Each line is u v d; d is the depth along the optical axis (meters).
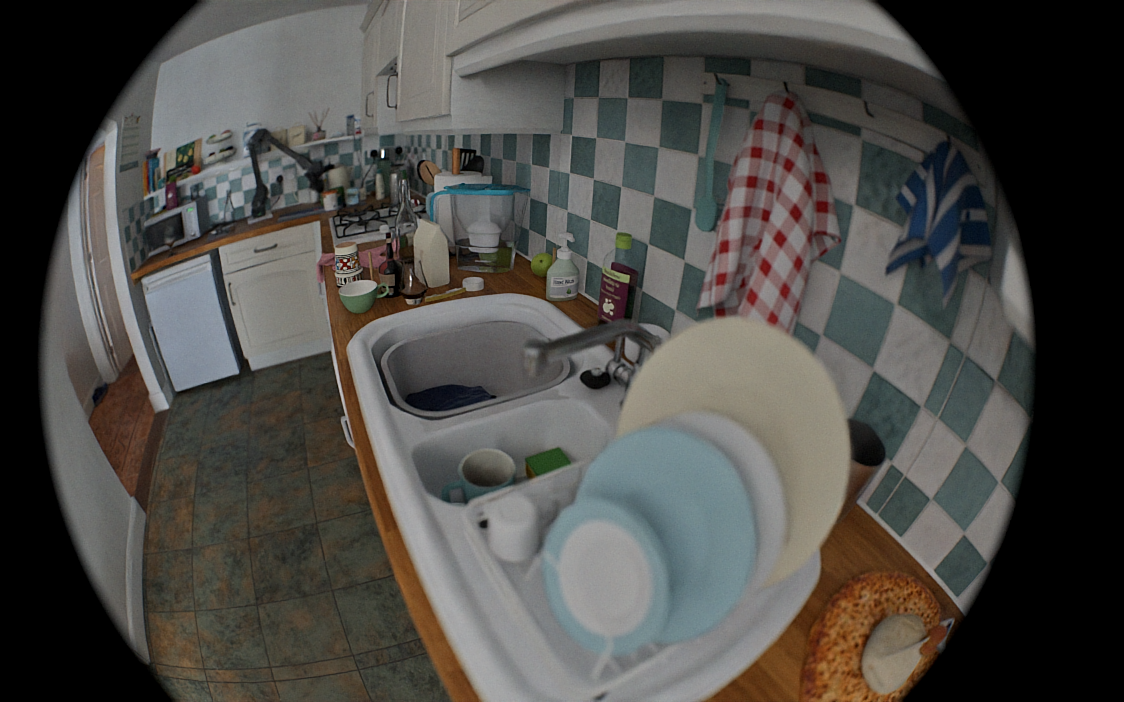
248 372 2.267
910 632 0.223
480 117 0.858
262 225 1.905
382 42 1.324
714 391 0.392
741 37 0.361
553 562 0.344
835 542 0.430
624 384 0.668
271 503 1.468
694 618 0.281
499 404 0.691
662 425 0.389
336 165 2.257
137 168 1.336
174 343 1.835
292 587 1.158
